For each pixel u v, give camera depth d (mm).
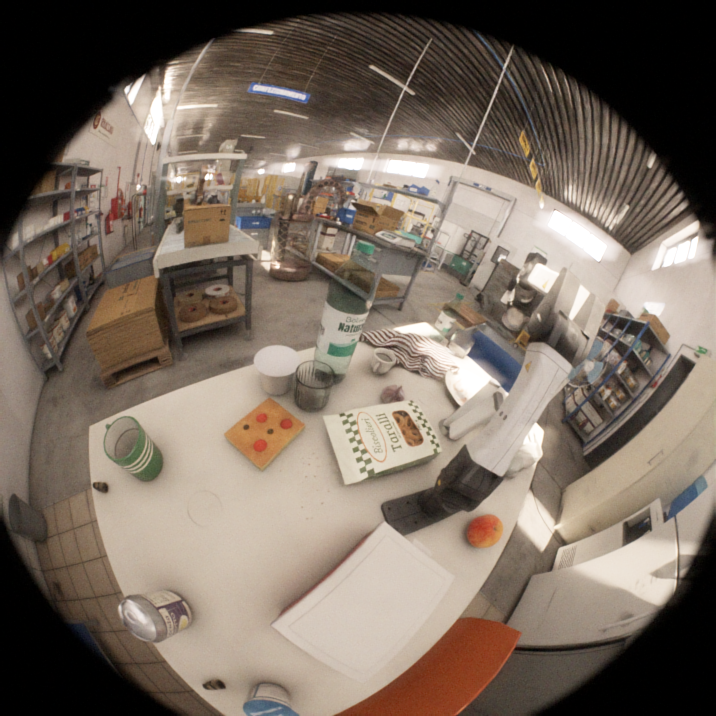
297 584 222
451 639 217
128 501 195
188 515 235
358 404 497
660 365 852
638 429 1121
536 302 486
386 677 112
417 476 408
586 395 2039
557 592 453
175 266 1977
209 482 286
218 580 186
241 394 424
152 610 66
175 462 282
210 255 937
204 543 217
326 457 388
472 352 989
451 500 299
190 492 261
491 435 271
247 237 1196
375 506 345
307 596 170
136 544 157
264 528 269
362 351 641
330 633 137
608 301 2770
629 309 2170
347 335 403
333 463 383
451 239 5761
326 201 2399
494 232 6487
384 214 1802
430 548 306
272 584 211
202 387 402
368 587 192
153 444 250
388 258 2008
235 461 328
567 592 392
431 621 202
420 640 173
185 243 867
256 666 94
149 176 3136
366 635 141
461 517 361
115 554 119
